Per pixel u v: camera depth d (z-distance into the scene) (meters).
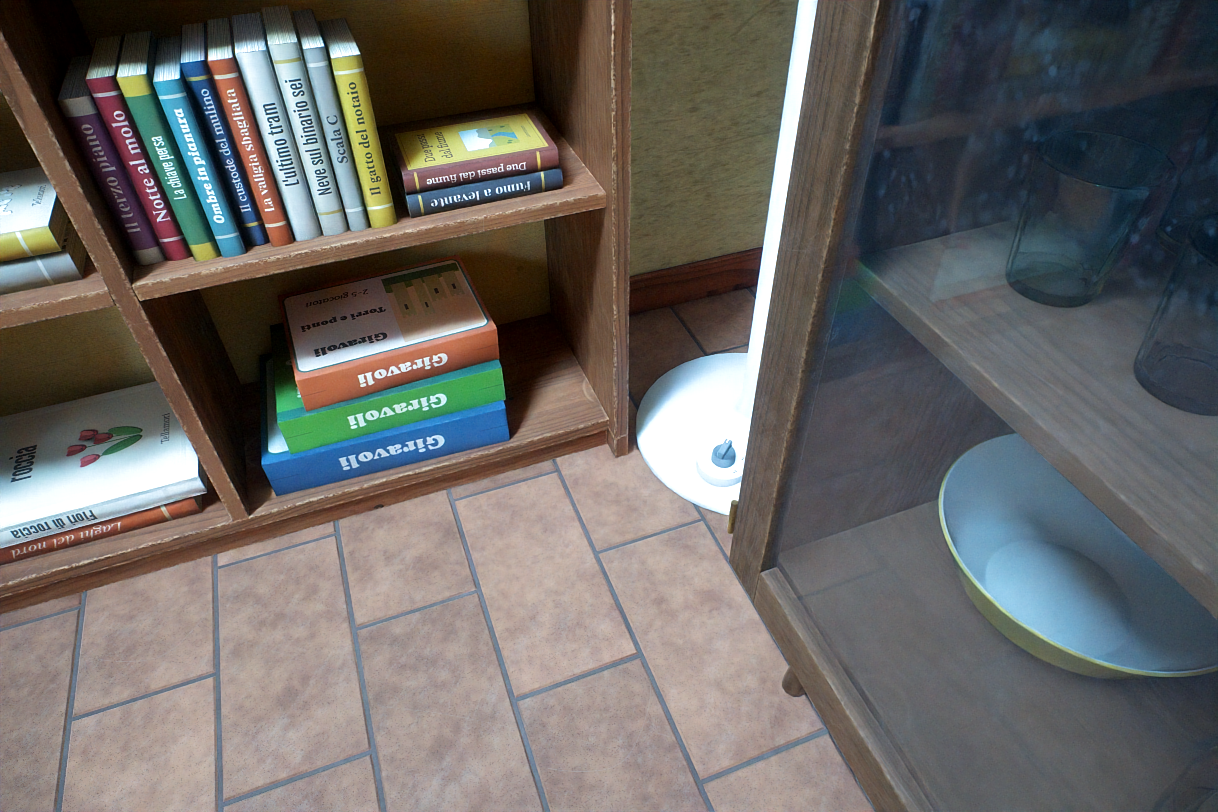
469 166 0.803
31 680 0.878
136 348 1.052
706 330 1.320
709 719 0.837
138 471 0.937
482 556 0.993
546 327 1.233
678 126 1.159
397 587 0.961
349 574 0.975
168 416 1.005
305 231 0.781
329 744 0.822
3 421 1.002
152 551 0.945
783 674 0.873
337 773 0.801
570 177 0.875
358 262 1.087
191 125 0.679
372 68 0.932
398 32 0.917
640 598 0.945
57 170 0.649
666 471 1.071
